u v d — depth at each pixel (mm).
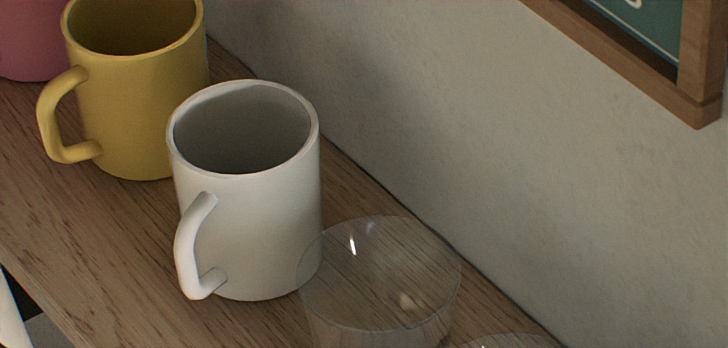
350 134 1213
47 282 1158
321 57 1200
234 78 1284
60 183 1219
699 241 954
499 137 1067
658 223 976
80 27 1204
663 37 895
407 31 1099
